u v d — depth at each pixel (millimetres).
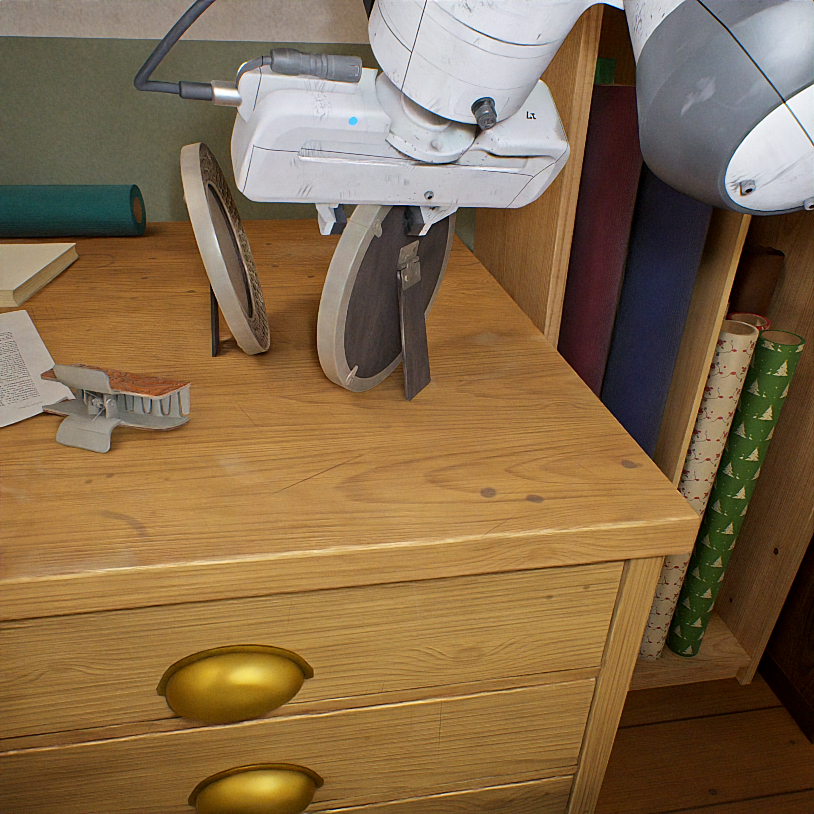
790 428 1132
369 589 400
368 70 328
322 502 401
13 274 749
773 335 1000
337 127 318
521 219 912
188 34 976
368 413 504
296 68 293
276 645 411
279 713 446
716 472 1106
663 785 1130
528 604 429
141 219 1008
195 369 571
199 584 359
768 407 996
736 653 1289
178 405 482
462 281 817
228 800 457
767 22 183
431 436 474
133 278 807
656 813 1087
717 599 1380
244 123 325
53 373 471
